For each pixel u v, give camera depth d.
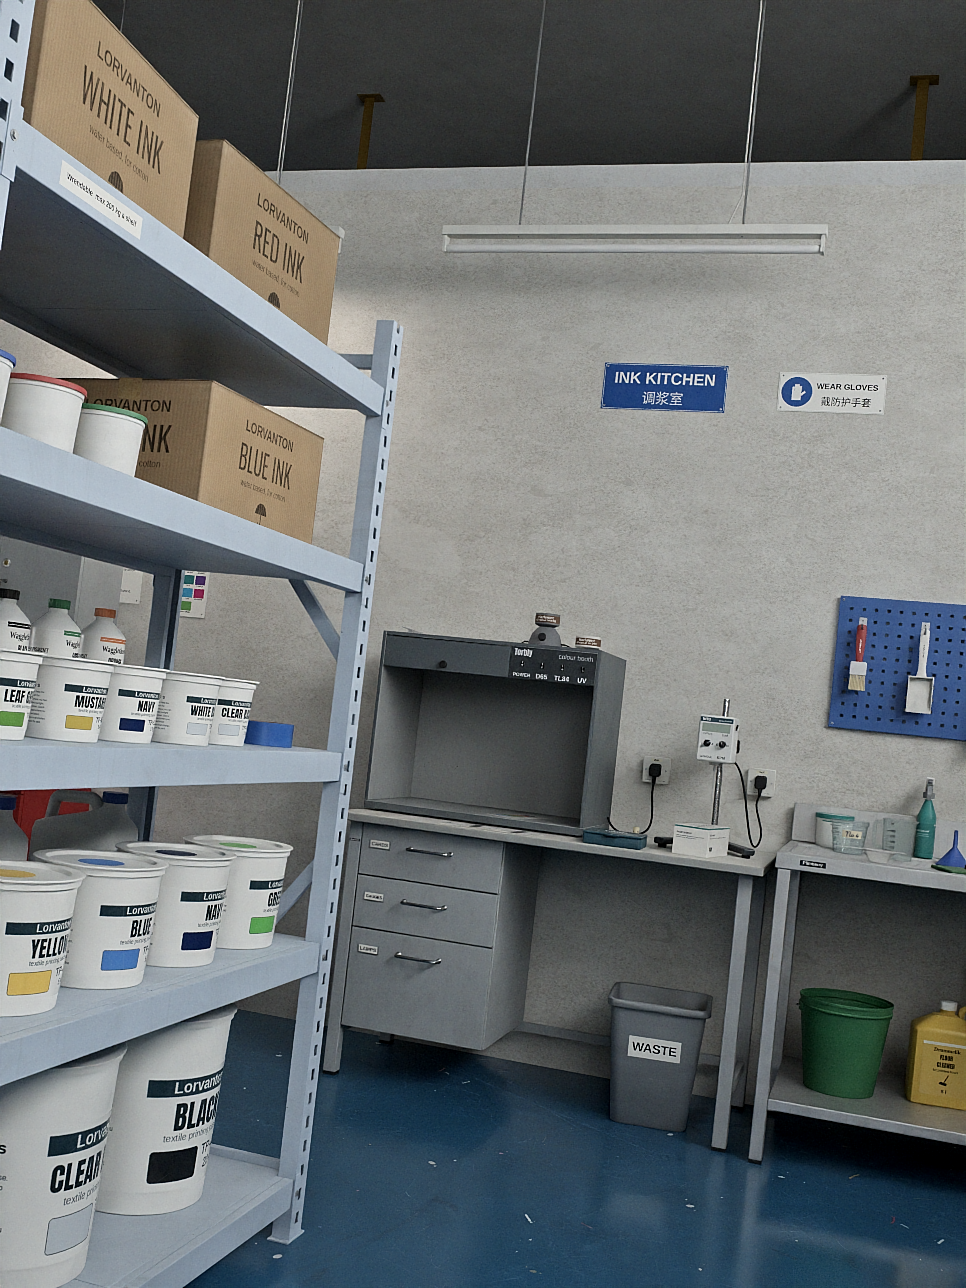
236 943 2.637
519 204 4.744
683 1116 3.874
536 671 4.130
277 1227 2.786
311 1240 2.802
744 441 4.443
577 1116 3.926
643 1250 2.947
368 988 4.065
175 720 2.332
